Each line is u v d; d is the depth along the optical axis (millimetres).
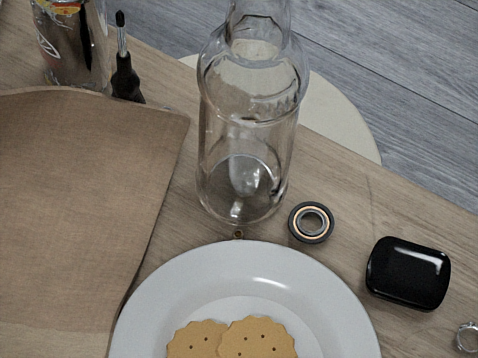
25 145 848
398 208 875
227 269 830
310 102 1251
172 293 820
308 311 823
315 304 821
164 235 857
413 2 1869
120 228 853
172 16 1838
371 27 1843
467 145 1753
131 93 831
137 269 834
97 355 792
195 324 813
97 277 831
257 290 831
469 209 1705
